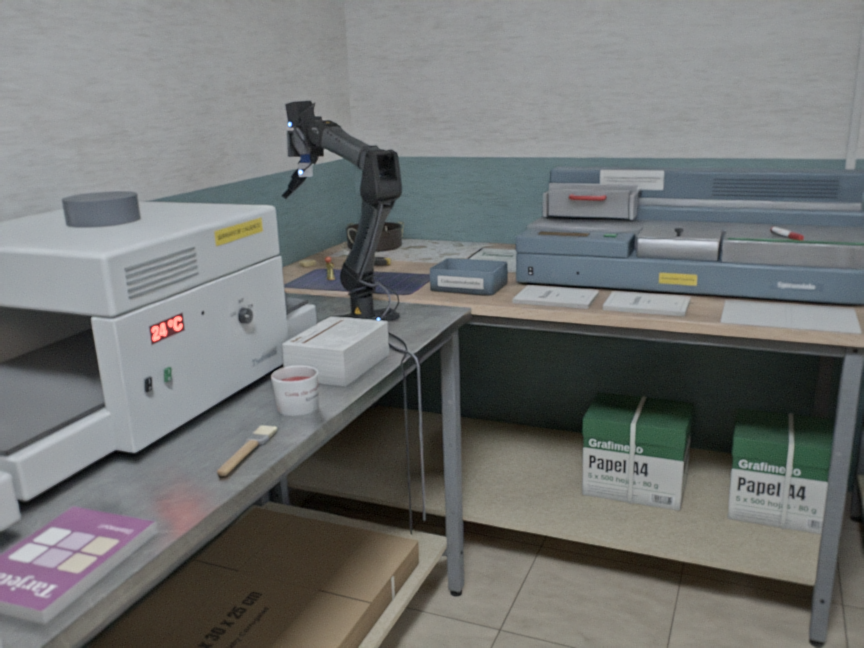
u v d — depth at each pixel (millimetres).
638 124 2717
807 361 2725
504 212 2991
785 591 2399
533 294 2263
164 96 2162
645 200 2517
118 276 1306
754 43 2514
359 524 2503
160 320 1407
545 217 2603
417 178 3088
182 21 2202
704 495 2600
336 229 3090
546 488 2679
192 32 2243
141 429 1386
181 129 2235
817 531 2362
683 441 2438
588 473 2597
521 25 2773
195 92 2276
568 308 2161
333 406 1570
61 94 1850
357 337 1724
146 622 1961
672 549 2315
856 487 2705
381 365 1784
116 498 1248
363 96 3077
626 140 2748
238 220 1591
